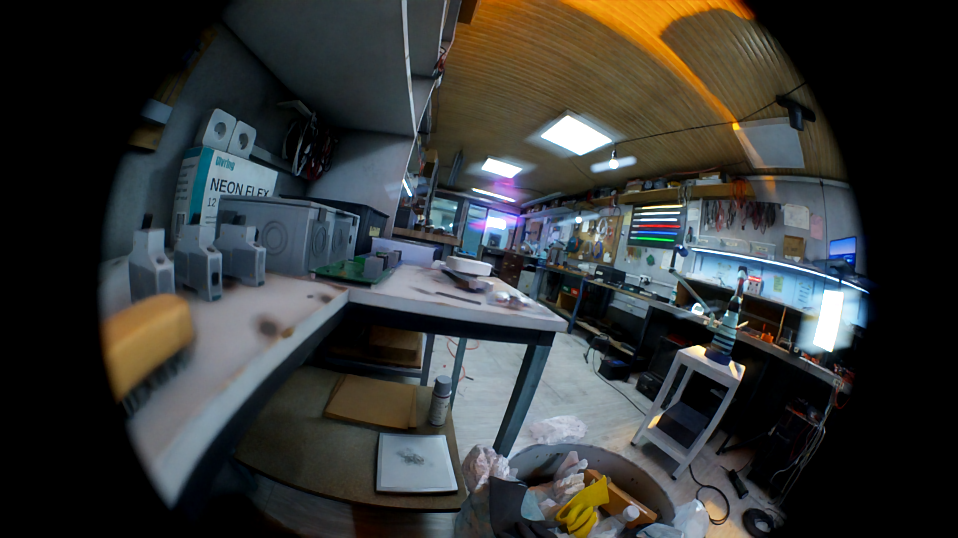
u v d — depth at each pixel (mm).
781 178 633
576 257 3967
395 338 1143
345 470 431
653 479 294
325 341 1010
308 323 151
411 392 855
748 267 1136
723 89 502
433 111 2087
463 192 6056
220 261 111
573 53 913
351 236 436
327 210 286
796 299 601
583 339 2843
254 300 140
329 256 333
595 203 3369
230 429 55
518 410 365
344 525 356
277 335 111
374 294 264
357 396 728
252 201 203
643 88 964
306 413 566
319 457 432
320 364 1014
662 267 2205
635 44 623
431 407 718
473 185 5013
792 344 401
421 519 476
